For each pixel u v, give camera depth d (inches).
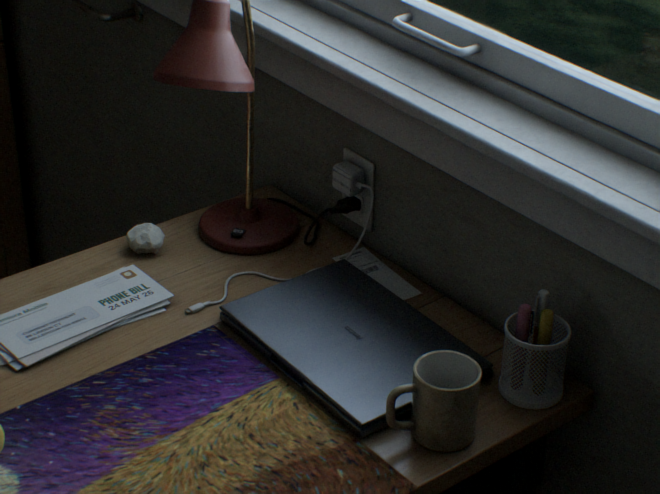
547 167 65.56
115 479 62.61
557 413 67.85
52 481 62.44
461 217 73.34
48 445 64.59
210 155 92.47
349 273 76.38
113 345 71.69
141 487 62.17
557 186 64.77
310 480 62.77
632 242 63.26
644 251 62.85
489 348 72.17
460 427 64.03
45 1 104.64
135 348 71.49
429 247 76.41
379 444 65.17
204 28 68.72
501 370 68.60
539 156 66.53
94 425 65.91
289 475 63.04
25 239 119.18
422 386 63.26
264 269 78.44
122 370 69.73
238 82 68.62
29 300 75.19
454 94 72.53
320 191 83.29
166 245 80.49
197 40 68.54
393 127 74.64
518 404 67.81
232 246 79.52
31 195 118.92
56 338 71.33
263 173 87.84
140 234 78.90
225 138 90.20
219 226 81.01
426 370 65.49
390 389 67.24
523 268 70.67
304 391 68.60
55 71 107.24
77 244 114.61
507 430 66.31
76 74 104.53
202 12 68.70
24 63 111.26
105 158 105.27
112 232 108.52
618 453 69.49
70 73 105.28
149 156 99.48
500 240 71.40
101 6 97.89
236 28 83.92
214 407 67.25
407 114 73.32
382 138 76.66
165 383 68.85
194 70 67.94
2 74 110.98
